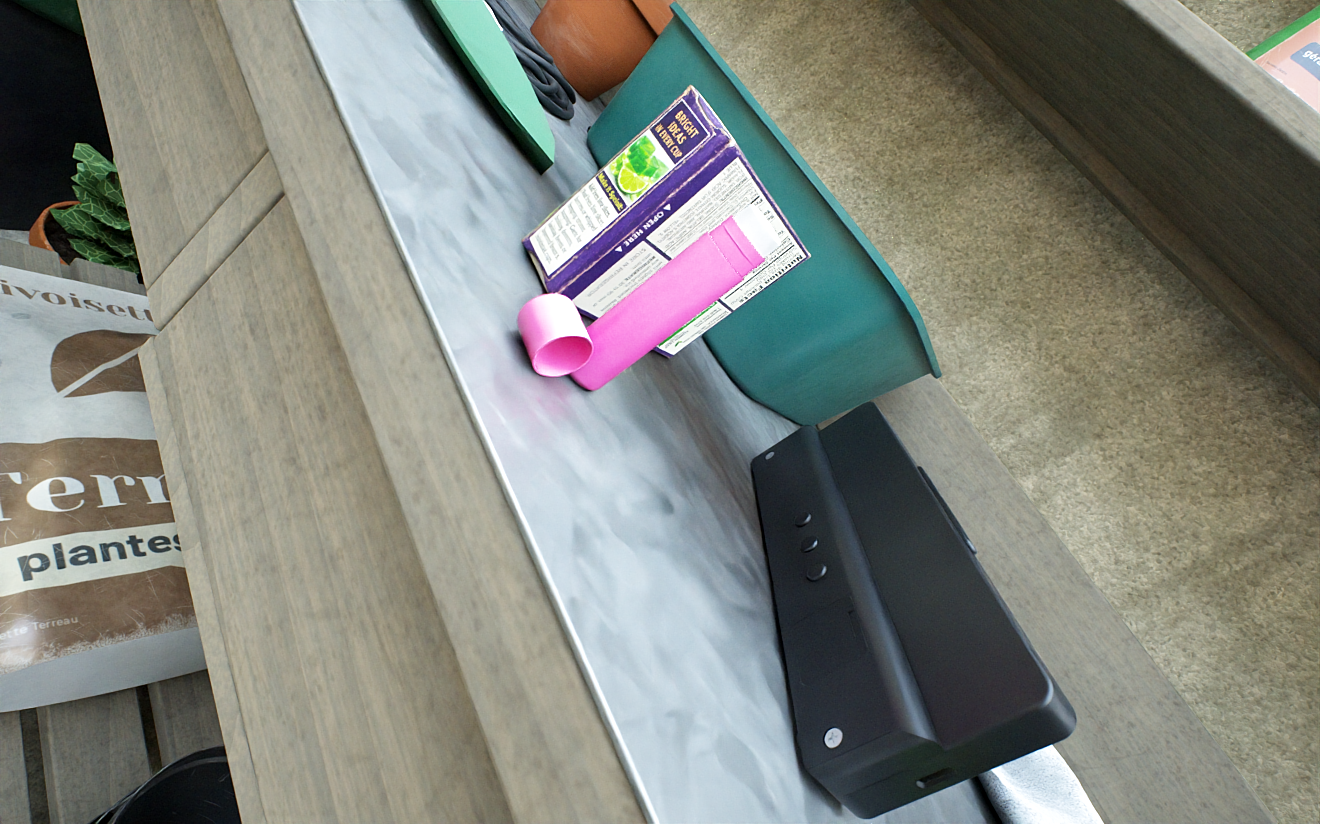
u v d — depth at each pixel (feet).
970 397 1.818
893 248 1.969
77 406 1.982
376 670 0.518
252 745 0.572
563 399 0.536
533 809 0.363
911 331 1.135
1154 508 1.599
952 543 0.581
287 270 0.642
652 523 0.534
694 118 0.591
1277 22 1.620
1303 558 1.466
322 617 0.554
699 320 0.821
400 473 0.444
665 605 0.469
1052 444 1.714
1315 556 1.458
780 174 1.111
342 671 0.535
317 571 0.564
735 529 0.695
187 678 2.057
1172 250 1.482
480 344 0.476
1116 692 1.371
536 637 0.377
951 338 1.861
